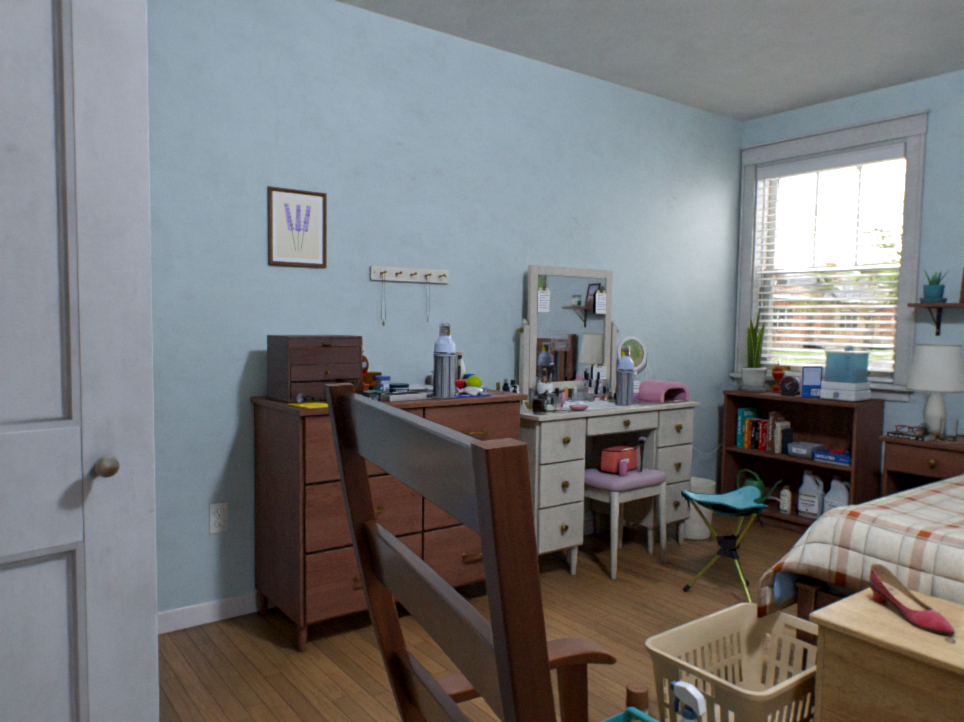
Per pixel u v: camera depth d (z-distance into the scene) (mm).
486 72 3389
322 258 2953
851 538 2122
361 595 2623
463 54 3307
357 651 2549
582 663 1162
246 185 2759
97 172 983
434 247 3279
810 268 4370
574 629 2757
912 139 3789
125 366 1024
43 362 958
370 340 3115
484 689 625
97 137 981
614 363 3889
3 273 920
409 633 2701
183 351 2660
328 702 2209
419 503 2748
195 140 2638
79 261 974
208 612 2766
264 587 2782
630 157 4003
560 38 3283
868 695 1695
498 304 3518
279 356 2643
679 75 3753
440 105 3251
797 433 4347
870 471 3896
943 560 1932
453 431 607
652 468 3613
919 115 3756
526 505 502
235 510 2812
